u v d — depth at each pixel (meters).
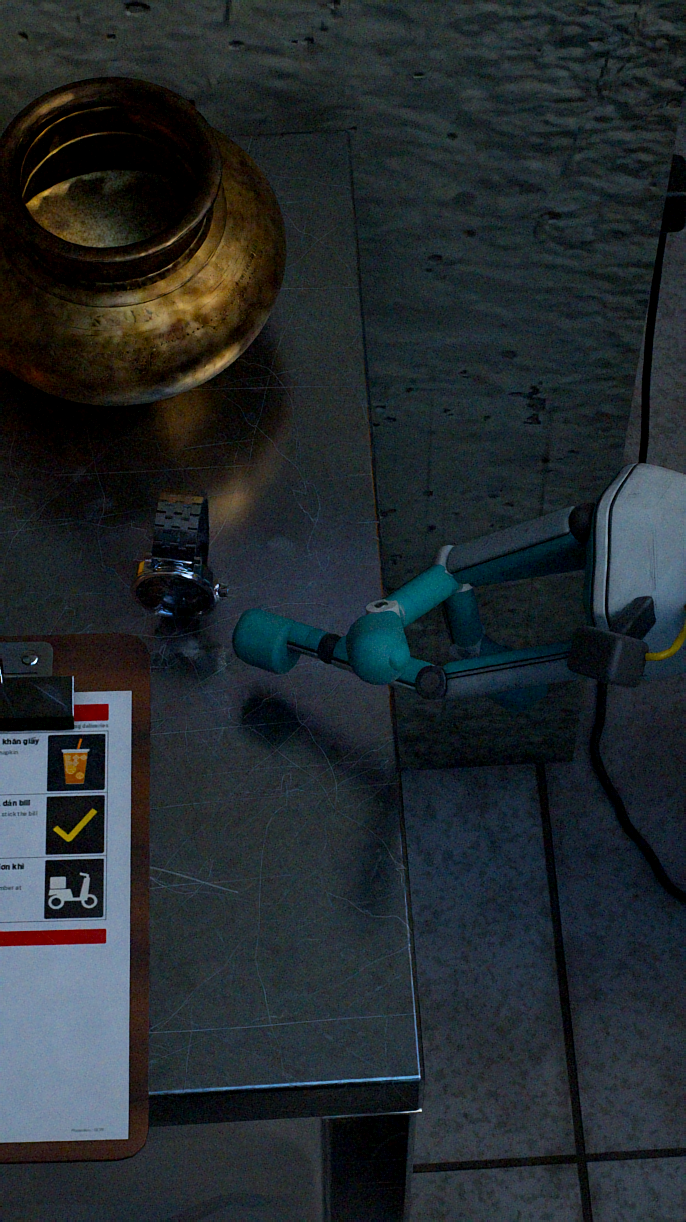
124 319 1.216
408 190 1.449
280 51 1.346
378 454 1.676
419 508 1.736
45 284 1.219
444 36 1.344
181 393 1.252
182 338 1.220
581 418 1.655
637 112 1.404
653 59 1.369
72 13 1.312
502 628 1.883
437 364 1.594
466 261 1.508
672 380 2.229
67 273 1.214
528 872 2.034
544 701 1.984
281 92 1.373
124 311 1.216
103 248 1.192
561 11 1.333
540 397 1.632
